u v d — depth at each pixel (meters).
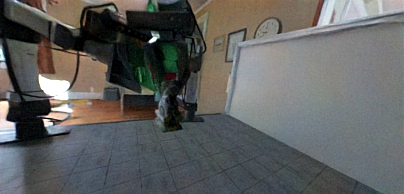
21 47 0.376
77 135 0.494
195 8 2.613
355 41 0.458
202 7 2.456
